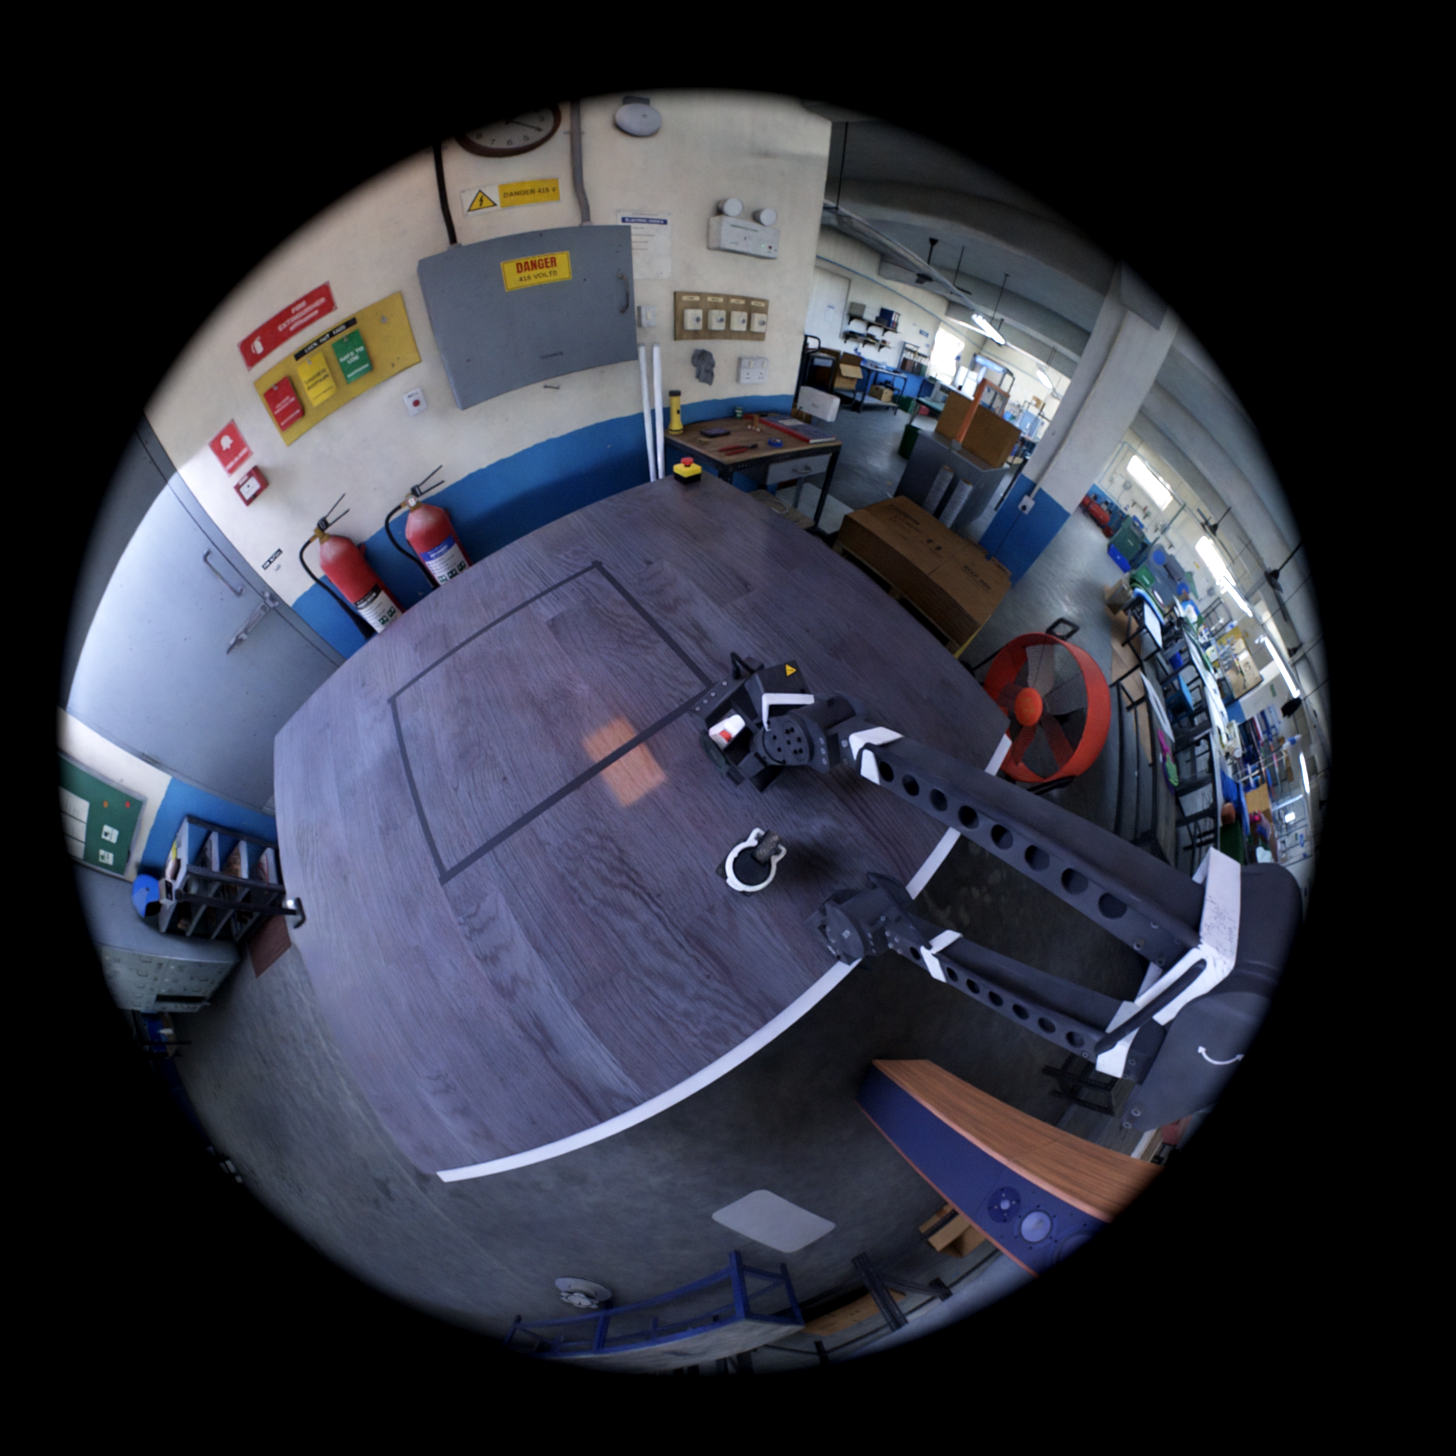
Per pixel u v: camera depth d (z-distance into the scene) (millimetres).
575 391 830
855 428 3336
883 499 2395
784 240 451
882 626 742
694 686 661
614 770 591
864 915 336
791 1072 893
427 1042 361
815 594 774
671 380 971
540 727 622
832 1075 874
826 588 785
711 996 444
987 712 655
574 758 598
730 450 1047
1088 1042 65
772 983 452
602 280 439
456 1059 356
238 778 716
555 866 521
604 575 788
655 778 587
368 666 689
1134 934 58
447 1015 393
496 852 525
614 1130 331
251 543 390
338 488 544
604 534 863
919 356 3563
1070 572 2420
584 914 492
